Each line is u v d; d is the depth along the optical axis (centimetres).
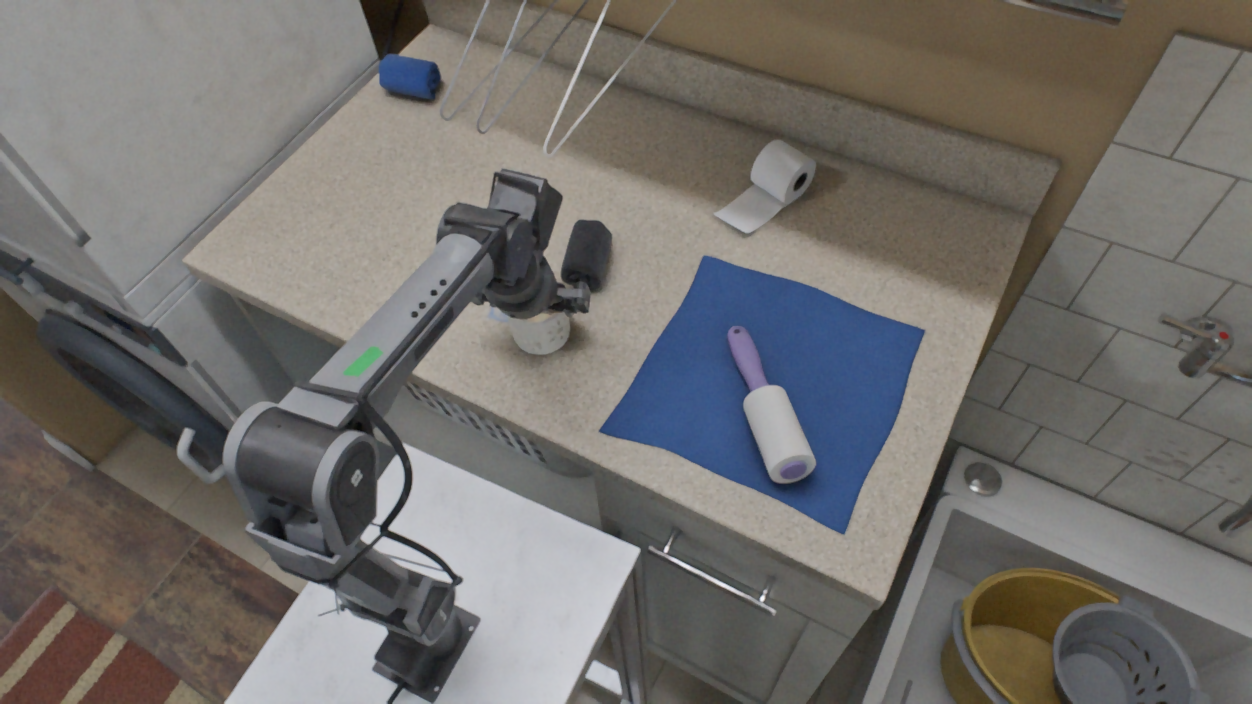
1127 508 151.7
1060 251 116.2
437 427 154.0
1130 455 140.6
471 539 96.6
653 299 108.6
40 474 203.7
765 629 118.3
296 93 128.0
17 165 95.4
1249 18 84.2
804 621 105.3
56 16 92.9
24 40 90.9
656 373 102.2
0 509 199.0
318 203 121.7
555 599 92.2
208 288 127.7
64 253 113.3
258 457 54.6
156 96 107.4
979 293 106.3
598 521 142.1
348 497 55.9
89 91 99.5
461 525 97.6
